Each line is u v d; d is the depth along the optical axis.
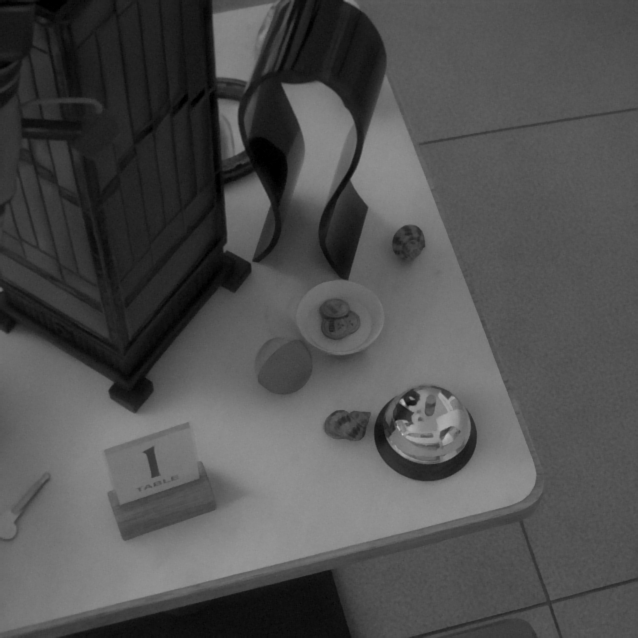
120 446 0.972
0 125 0.696
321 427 1.119
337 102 1.274
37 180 0.895
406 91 2.252
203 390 1.124
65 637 1.765
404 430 1.081
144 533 1.062
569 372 2.035
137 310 1.040
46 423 1.097
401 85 2.257
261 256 1.174
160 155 0.935
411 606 1.849
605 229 2.159
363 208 1.213
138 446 0.973
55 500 1.068
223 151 1.235
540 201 2.172
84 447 1.091
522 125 2.241
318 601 1.823
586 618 1.865
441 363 1.156
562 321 2.073
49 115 0.814
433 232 1.215
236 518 1.076
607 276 2.119
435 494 1.102
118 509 1.044
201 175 1.014
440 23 2.332
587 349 2.055
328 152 1.246
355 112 0.983
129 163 0.899
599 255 2.135
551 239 2.140
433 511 1.095
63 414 1.102
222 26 1.308
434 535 1.094
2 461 1.078
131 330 1.050
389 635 1.828
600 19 2.374
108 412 1.107
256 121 1.046
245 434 1.110
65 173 0.866
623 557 1.910
